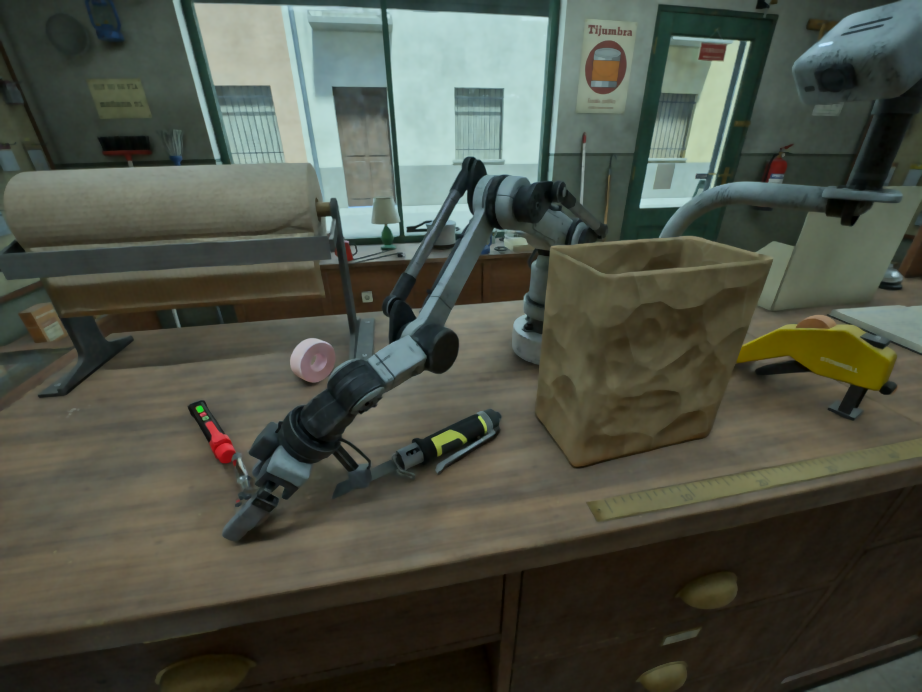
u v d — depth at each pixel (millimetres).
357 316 840
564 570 458
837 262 856
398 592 365
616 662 618
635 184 3187
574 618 519
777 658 778
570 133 2894
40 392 598
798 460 468
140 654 382
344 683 636
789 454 477
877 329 770
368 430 525
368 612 421
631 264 486
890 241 858
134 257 541
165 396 598
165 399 591
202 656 400
